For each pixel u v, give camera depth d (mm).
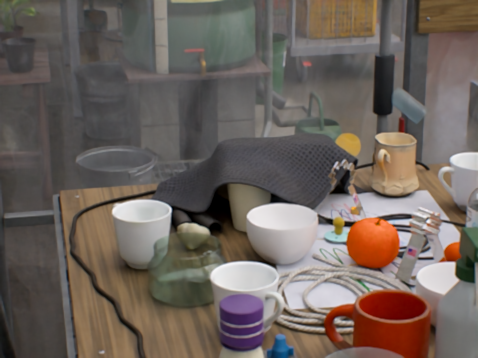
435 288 1410
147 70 4086
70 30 4737
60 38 6477
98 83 4471
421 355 1241
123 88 4498
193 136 4630
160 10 3957
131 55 4112
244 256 1589
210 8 3958
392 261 1539
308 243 1538
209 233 1610
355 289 1467
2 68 3875
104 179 3510
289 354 1261
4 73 3805
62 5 5704
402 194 1812
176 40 3982
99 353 1314
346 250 1606
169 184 1839
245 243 1634
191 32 3971
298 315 1398
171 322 1392
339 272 1502
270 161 1736
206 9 3954
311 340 1345
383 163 1796
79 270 1544
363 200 1803
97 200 1808
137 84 4095
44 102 3804
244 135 4215
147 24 4002
